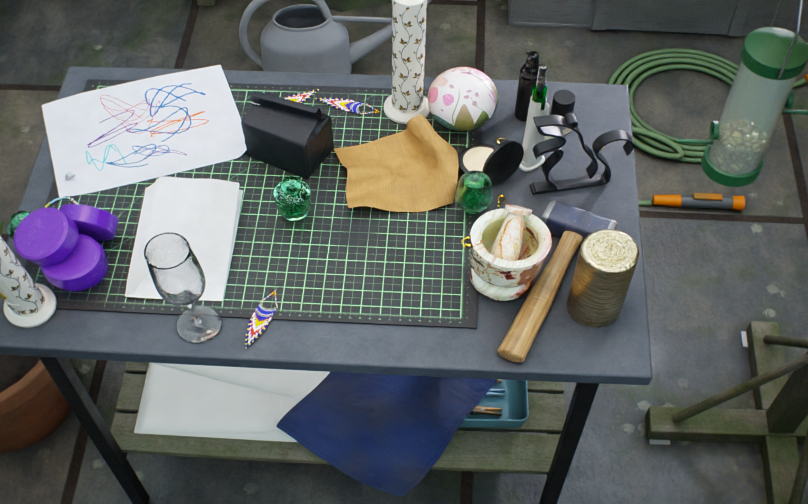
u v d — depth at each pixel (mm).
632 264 1318
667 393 2202
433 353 1408
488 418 1913
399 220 1534
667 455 2119
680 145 2570
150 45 2830
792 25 2792
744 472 2094
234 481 2095
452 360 1401
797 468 2049
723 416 2120
